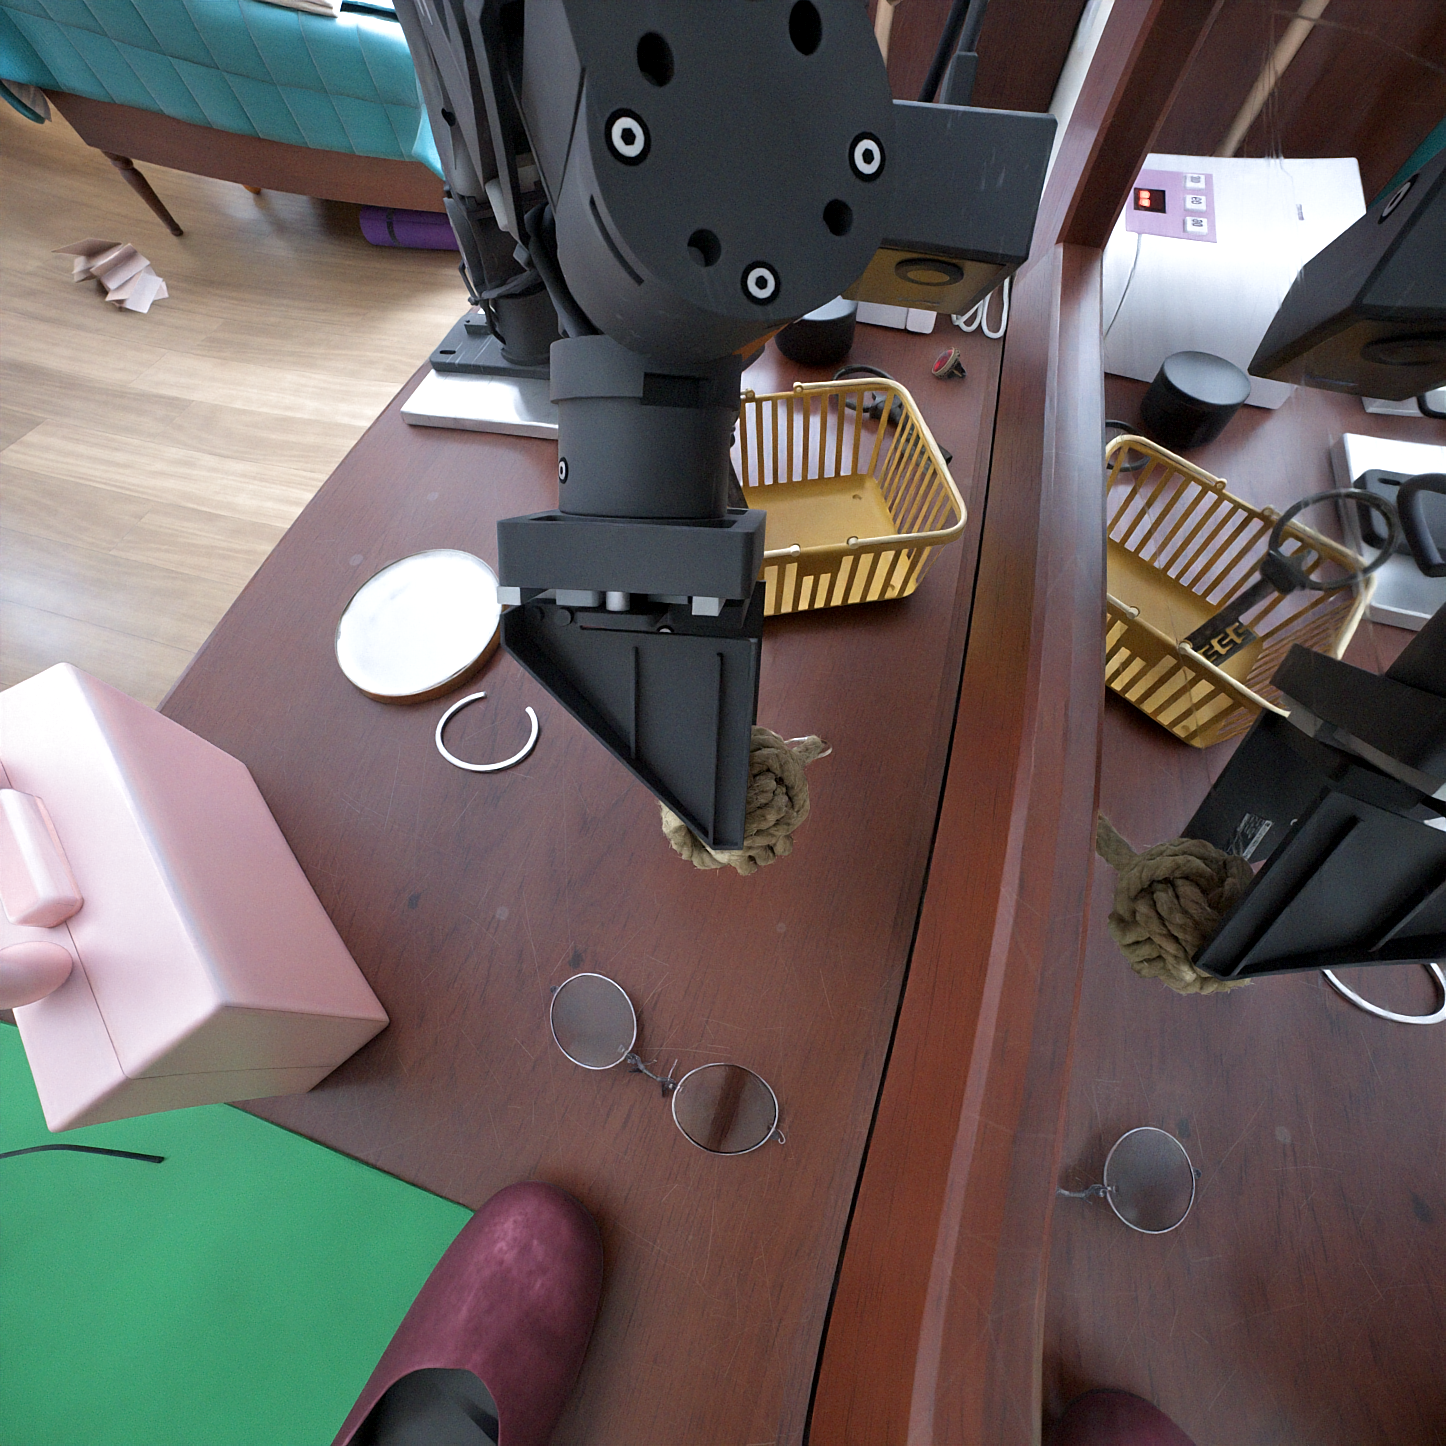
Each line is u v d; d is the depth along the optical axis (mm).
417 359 1792
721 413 197
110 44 1708
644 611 196
